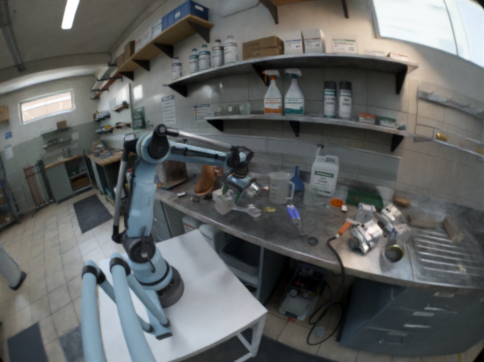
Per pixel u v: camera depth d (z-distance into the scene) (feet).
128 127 7.428
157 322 0.921
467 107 0.963
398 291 1.213
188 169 4.541
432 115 1.578
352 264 1.460
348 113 2.238
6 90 3.121
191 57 3.393
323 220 2.264
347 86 2.077
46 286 2.708
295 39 2.159
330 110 2.429
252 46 2.564
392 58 1.329
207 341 1.003
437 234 1.418
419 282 0.936
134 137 7.289
